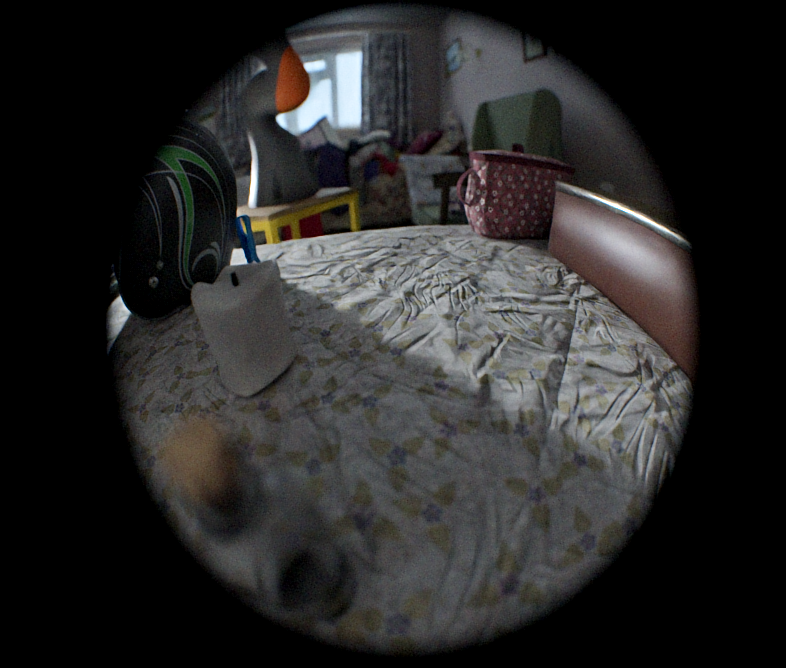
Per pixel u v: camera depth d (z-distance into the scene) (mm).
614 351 221
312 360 225
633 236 238
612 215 266
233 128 2583
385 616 85
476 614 83
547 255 424
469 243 463
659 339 215
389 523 123
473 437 163
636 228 231
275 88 613
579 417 167
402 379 207
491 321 268
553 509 119
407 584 97
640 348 221
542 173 430
